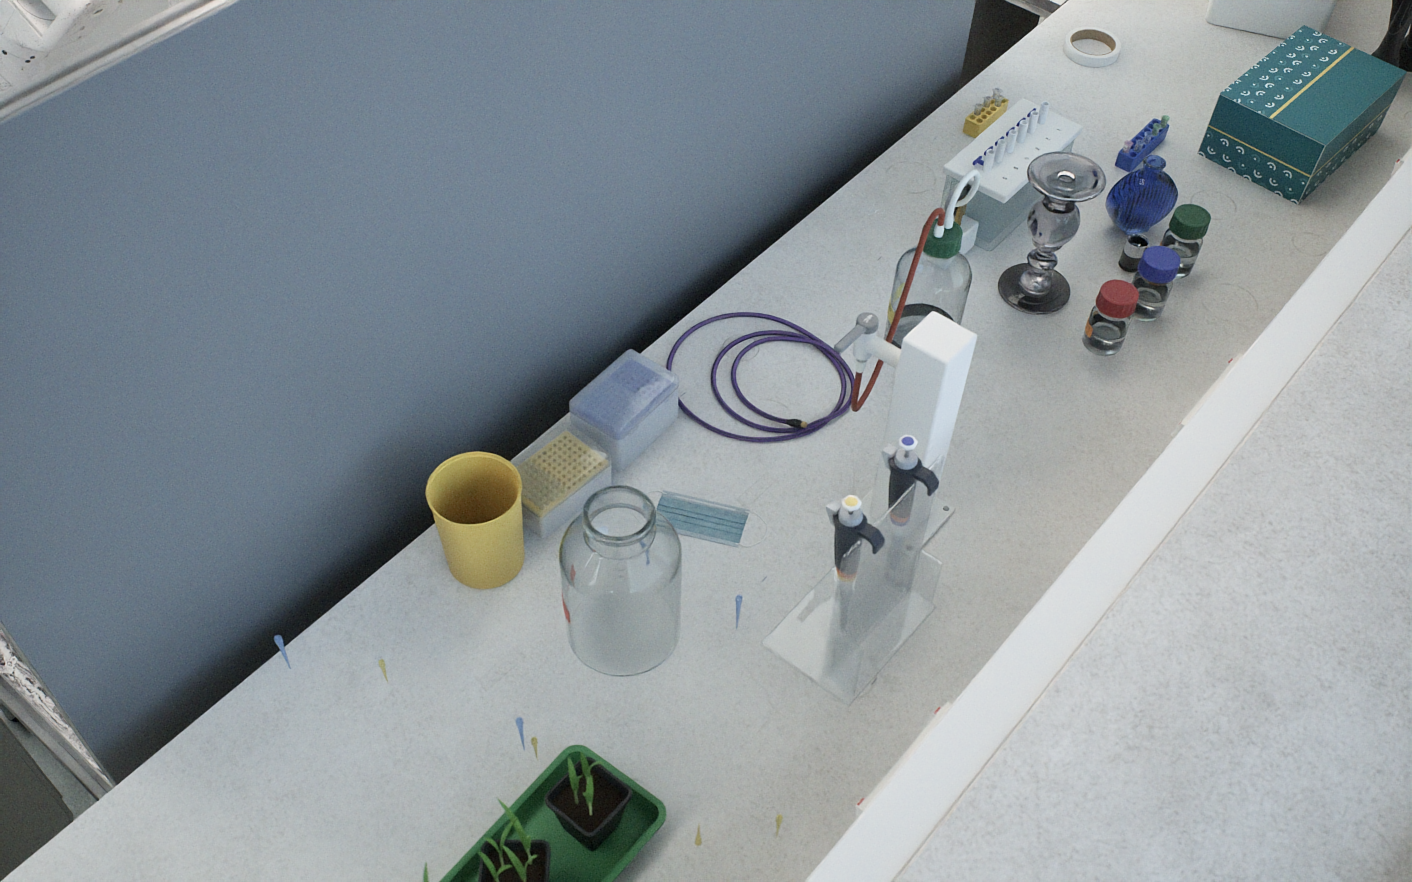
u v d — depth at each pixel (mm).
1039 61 2437
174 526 1532
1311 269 2118
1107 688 1361
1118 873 1244
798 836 1539
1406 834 1271
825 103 2155
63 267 1235
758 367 1975
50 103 1139
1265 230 2171
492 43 1504
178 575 1582
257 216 1379
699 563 1765
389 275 1581
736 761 1595
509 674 1661
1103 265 2117
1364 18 2533
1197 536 1477
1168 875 1244
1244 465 1538
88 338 1300
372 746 1600
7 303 1211
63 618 1477
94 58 1176
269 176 1363
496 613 1714
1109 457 1882
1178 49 2465
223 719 1618
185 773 1575
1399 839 1268
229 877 1501
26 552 1385
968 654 1687
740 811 1557
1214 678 1370
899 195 2210
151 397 1401
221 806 1551
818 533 1796
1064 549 1786
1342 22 2524
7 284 1200
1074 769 1307
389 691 1644
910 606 1729
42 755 2560
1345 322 1679
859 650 1689
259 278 1427
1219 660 1383
